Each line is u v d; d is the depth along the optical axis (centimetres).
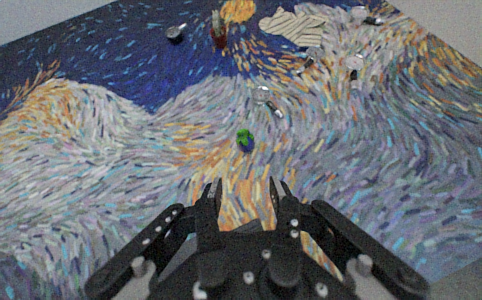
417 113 40.8
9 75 64.3
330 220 9.4
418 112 40.8
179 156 43.9
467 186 34.1
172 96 51.4
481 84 41.6
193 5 67.1
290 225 8.5
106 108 52.7
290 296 5.7
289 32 54.8
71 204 42.5
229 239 8.6
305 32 52.8
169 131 47.0
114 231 38.8
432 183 35.0
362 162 38.1
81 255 37.8
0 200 45.2
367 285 6.8
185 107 49.3
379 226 33.4
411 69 45.3
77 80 58.9
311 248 33.3
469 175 34.8
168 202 39.8
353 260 7.9
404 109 41.5
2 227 42.3
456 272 93.3
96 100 54.4
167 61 57.2
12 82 62.6
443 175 35.3
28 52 68.3
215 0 66.6
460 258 30.2
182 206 11.4
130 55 60.5
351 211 34.9
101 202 41.7
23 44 70.8
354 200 35.5
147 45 61.4
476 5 39.9
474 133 37.6
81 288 35.4
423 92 42.6
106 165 45.4
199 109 48.5
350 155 39.0
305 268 6.9
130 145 46.8
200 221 9.1
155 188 41.5
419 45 47.9
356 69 44.1
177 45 59.6
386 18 53.0
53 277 36.8
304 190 37.4
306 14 55.1
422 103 41.5
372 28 52.1
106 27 68.4
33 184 45.8
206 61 55.1
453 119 39.3
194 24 62.7
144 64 58.0
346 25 53.8
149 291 7.0
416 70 45.1
